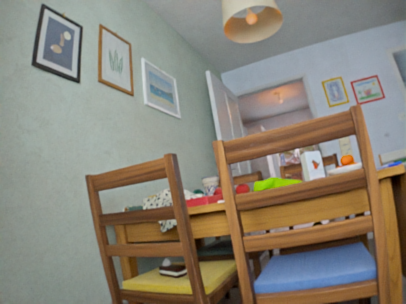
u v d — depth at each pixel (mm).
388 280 516
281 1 2207
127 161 1416
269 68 3253
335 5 2285
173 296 812
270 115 5824
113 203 1239
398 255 635
